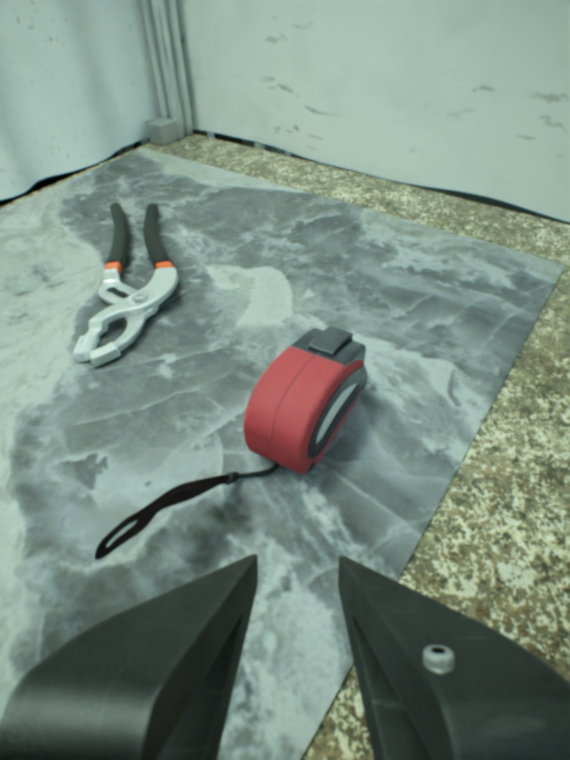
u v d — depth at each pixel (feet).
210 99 2.181
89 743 0.195
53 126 1.862
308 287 1.344
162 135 2.133
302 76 1.825
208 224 1.618
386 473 0.910
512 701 0.202
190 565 0.793
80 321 1.262
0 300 1.339
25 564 0.800
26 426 1.013
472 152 1.668
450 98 1.587
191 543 0.820
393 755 0.293
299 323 1.233
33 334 1.229
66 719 0.199
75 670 0.220
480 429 0.988
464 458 0.939
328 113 1.844
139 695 0.206
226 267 1.427
